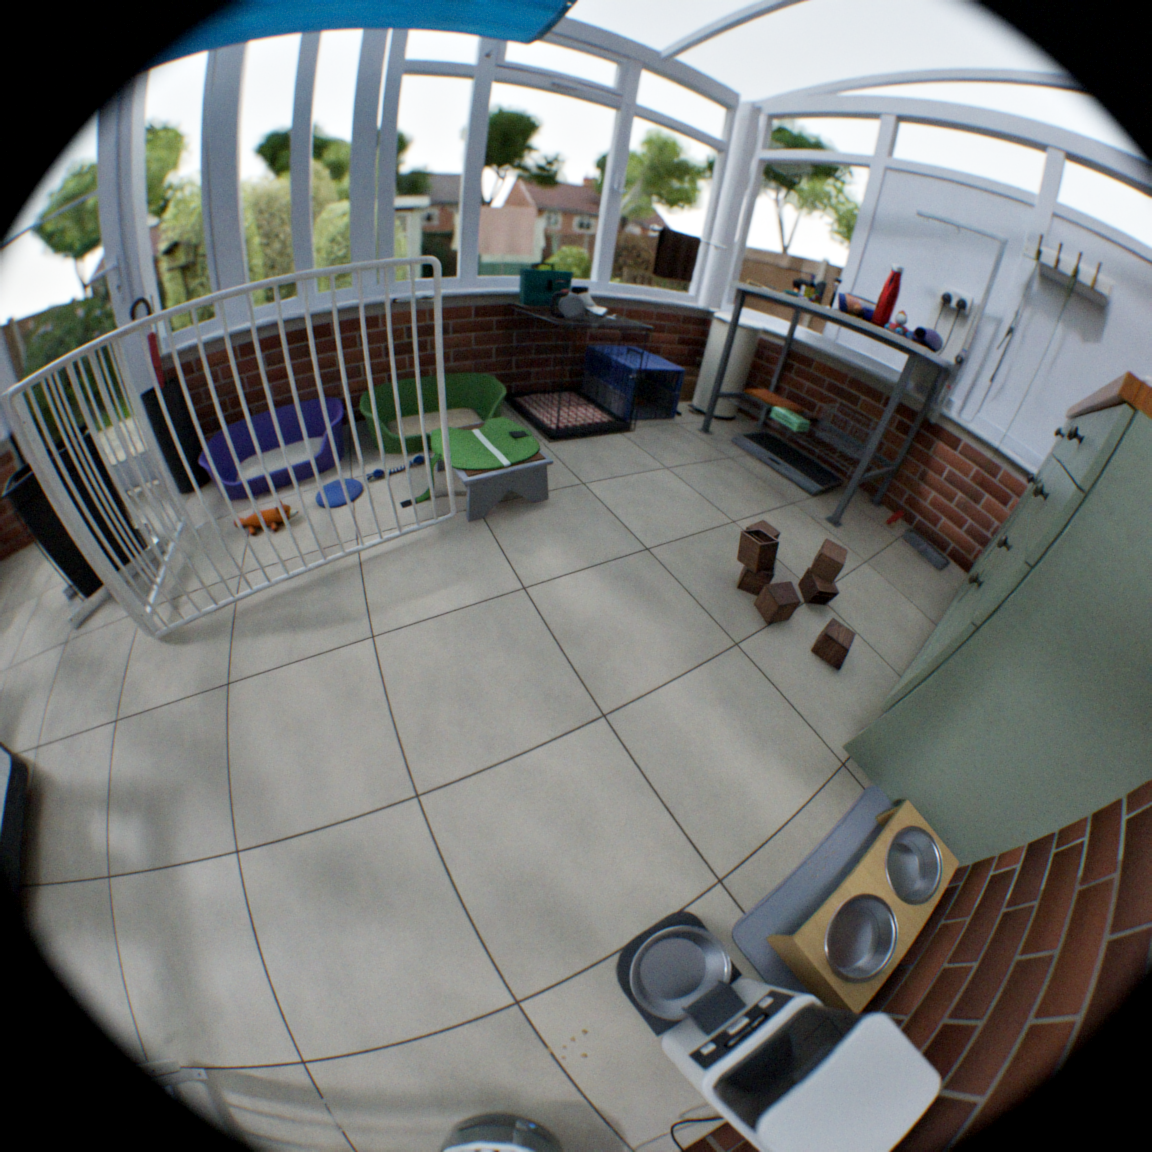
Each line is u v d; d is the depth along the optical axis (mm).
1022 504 807
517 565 1058
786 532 1364
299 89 503
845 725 796
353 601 883
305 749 597
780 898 511
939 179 830
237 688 641
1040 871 270
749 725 784
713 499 1454
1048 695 348
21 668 360
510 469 1130
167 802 408
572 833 589
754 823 623
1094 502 259
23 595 503
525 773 660
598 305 1892
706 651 923
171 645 654
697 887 532
